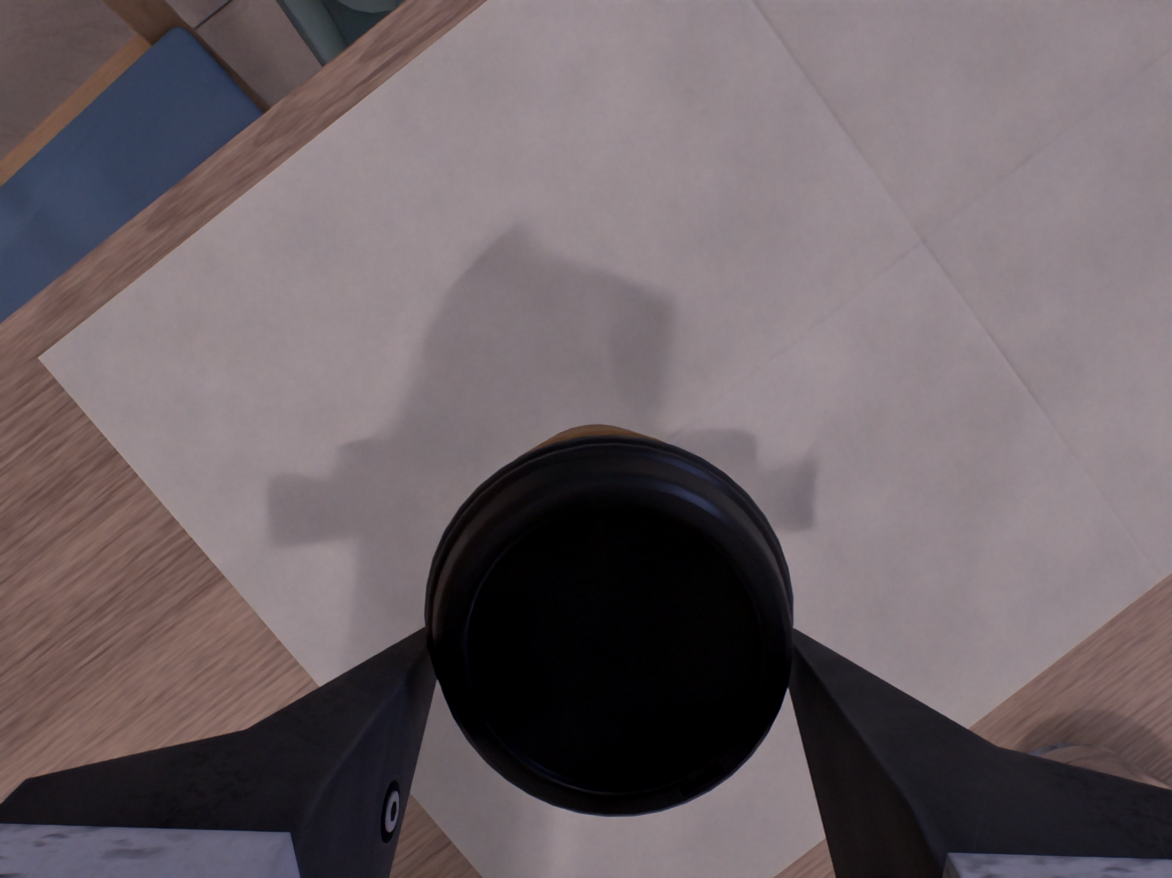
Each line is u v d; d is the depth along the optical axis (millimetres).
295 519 253
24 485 248
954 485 262
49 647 253
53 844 68
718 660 106
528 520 103
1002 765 81
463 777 263
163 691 256
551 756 109
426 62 243
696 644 106
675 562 105
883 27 248
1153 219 257
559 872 267
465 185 246
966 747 85
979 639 267
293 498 252
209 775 80
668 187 249
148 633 254
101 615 253
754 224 252
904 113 251
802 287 254
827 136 250
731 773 107
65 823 74
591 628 107
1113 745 273
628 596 106
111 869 66
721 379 255
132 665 255
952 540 264
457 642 105
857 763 89
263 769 81
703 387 255
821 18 247
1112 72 253
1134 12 251
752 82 248
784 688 105
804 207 252
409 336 250
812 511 260
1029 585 266
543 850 266
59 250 512
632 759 109
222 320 246
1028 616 267
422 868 265
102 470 249
